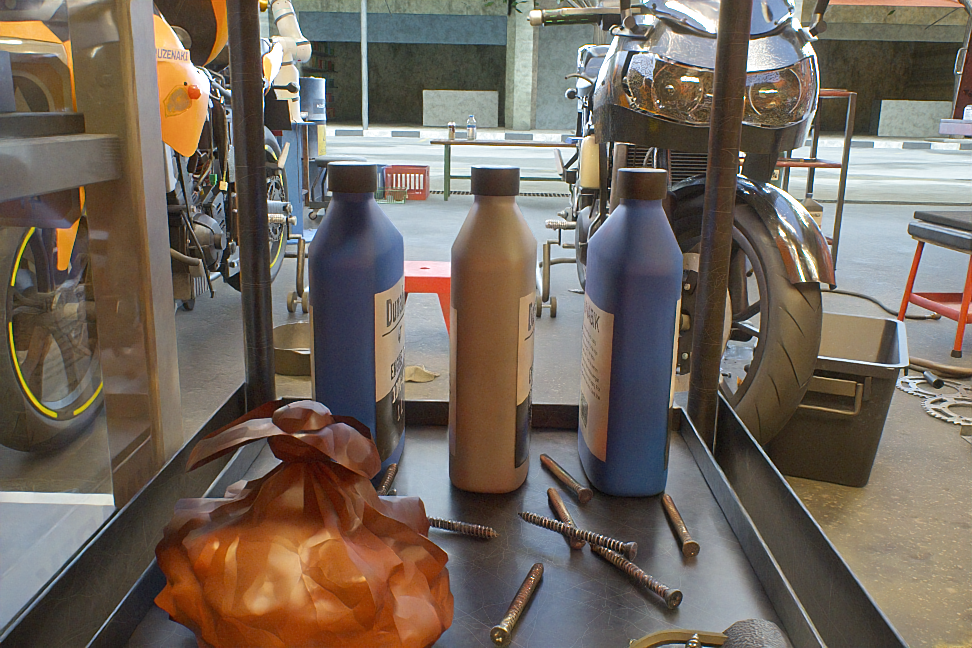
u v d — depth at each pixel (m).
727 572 0.519
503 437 0.601
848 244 4.884
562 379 2.367
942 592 1.355
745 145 1.533
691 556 0.535
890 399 1.654
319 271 0.577
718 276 0.690
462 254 0.578
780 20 1.604
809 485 1.732
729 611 0.479
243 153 0.672
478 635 0.452
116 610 0.429
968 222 2.671
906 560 1.450
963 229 2.702
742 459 0.651
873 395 1.649
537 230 5.161
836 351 2.028
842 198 3.994
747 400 1.607
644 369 0.587
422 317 3.014
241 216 0.685
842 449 1.708
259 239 0.691
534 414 0.741
